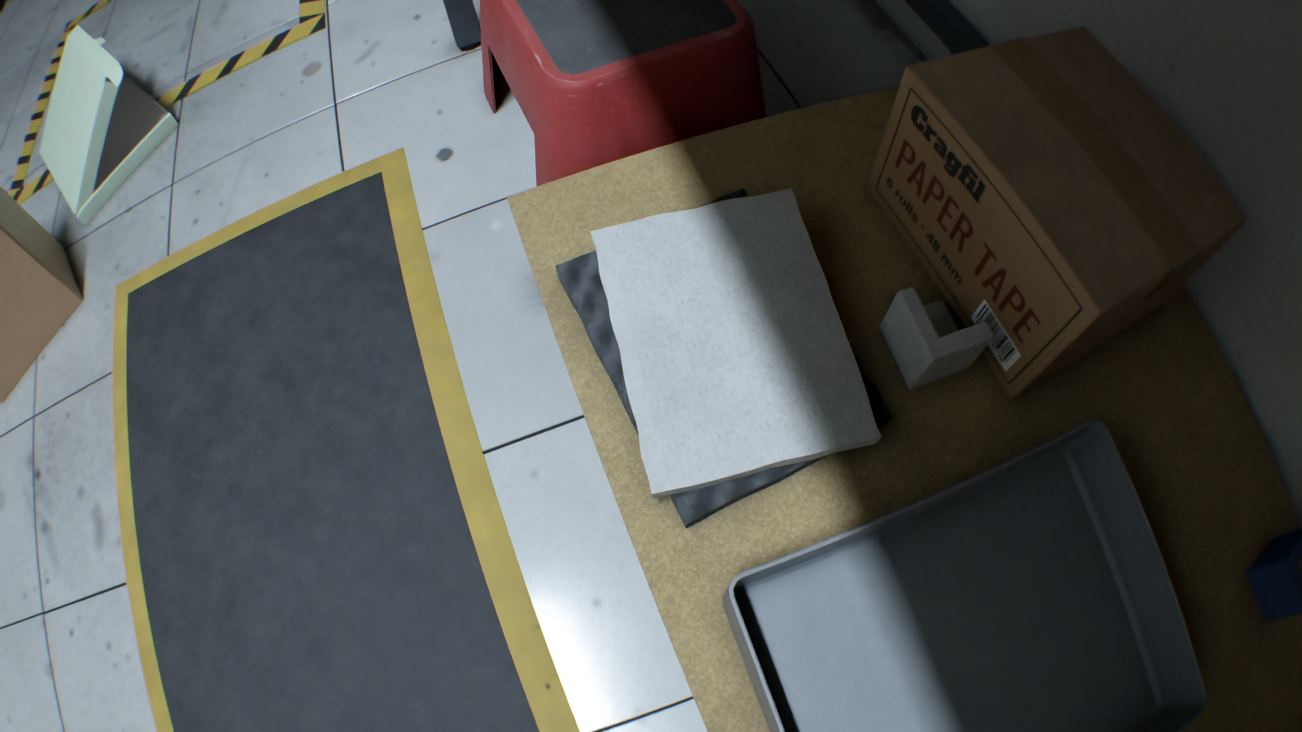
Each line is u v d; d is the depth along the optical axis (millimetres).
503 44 711
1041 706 452
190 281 810
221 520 685
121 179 898
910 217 588
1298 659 435
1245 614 462
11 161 981
